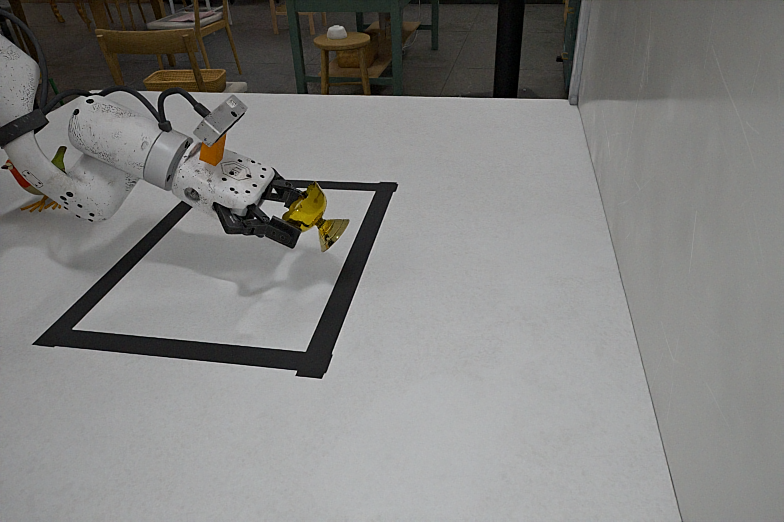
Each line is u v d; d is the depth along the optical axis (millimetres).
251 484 554
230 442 596
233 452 585
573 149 1165
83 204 745
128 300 804
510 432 593
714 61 505
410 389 647
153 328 752
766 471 367
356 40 3323
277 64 4812
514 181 1058
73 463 582
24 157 704
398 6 3438
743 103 439
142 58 5141
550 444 579
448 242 896
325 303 781
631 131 801
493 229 922
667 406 568
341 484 550
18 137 696
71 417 632
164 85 2669
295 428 608
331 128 1310
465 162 1133
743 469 398
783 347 356
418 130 1280
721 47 491
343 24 5961
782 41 384
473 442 584
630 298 744
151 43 2365
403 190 1045
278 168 1144
